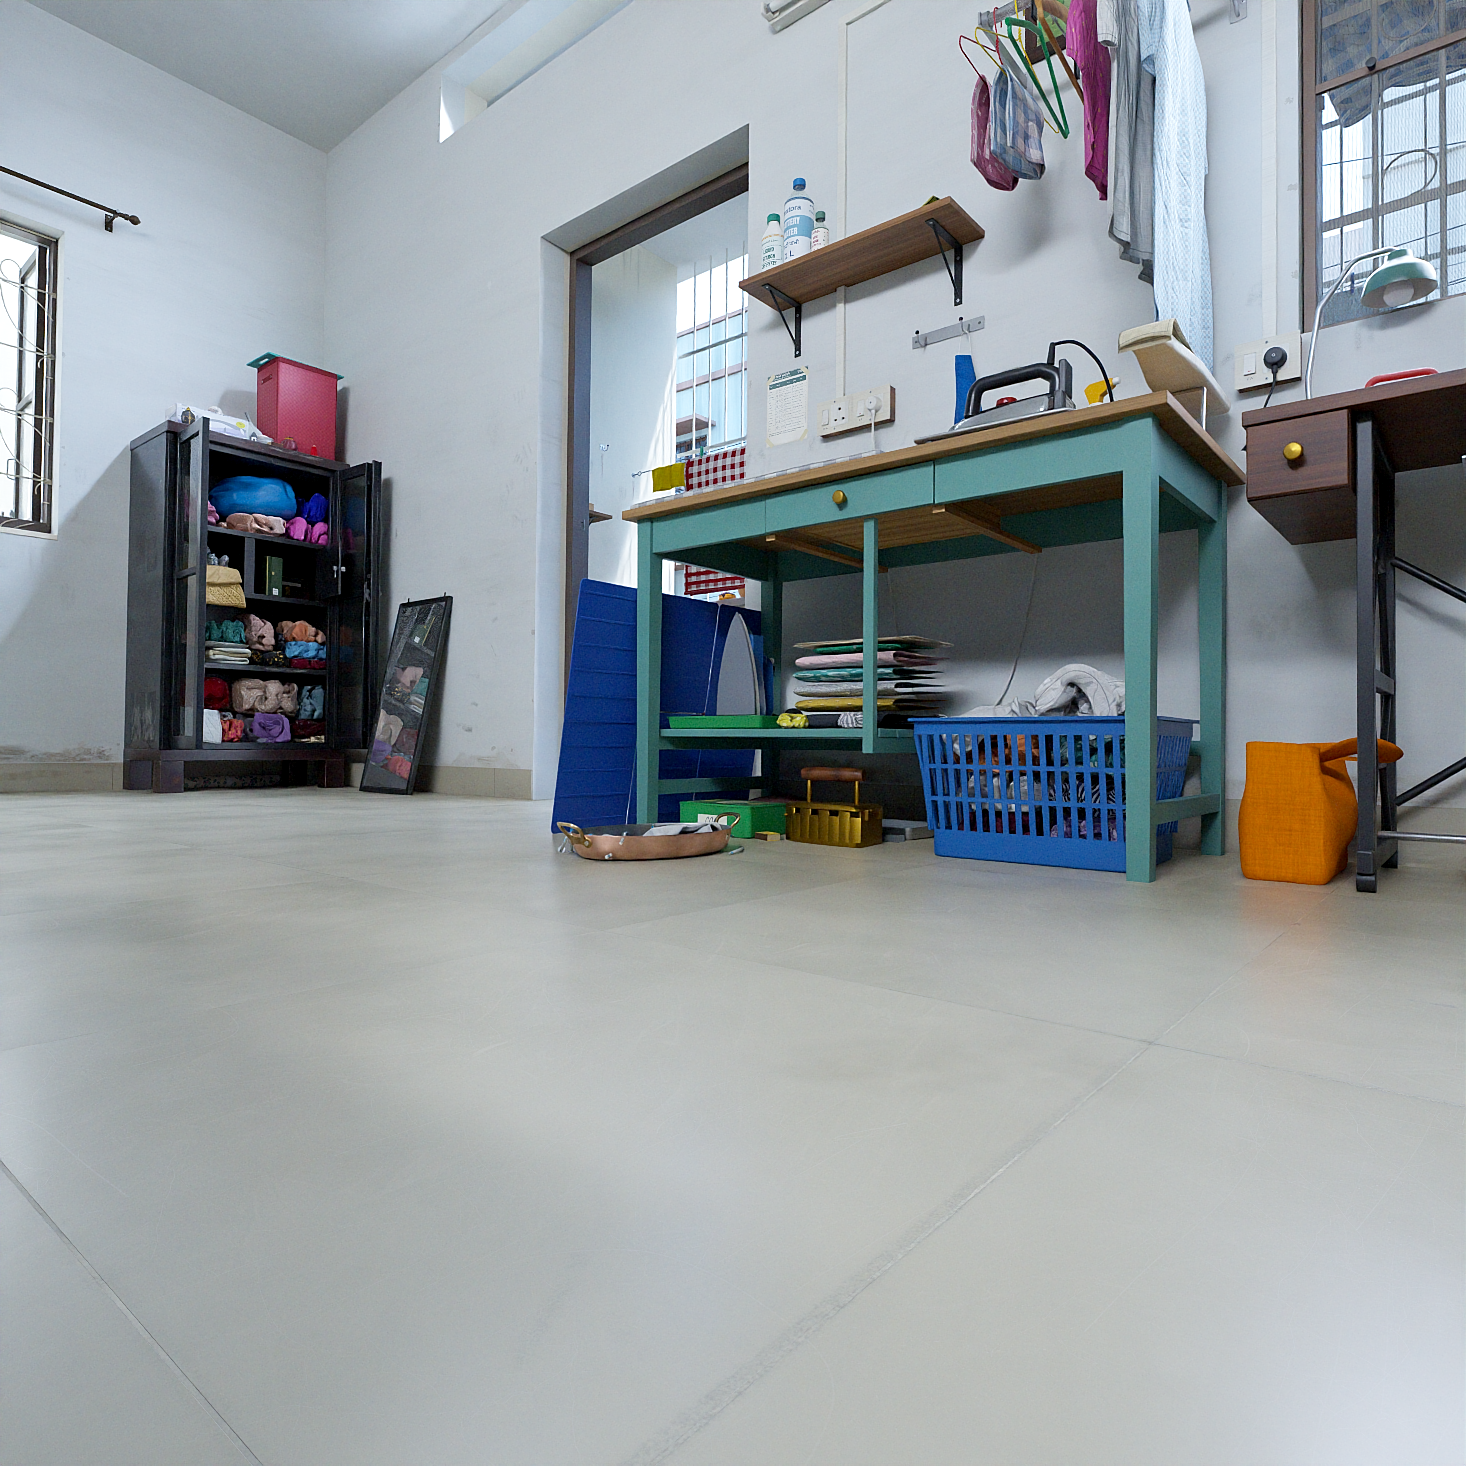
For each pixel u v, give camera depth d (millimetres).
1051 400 1635
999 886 1424
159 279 3966
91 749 3764
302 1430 291
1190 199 1767
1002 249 2263
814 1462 280
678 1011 748
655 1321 348
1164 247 1665
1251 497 1476
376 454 4168
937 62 2388
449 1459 280
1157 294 1622
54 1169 465
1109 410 1500
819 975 868
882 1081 597
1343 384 1803
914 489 1762
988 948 990
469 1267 382
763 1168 474
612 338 5178
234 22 3708
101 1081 585
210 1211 426
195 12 3659
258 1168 469
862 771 1977
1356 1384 317
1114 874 1569
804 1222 421
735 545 2487
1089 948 995
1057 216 2176
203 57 3901
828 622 2569
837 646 2080
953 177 2352
